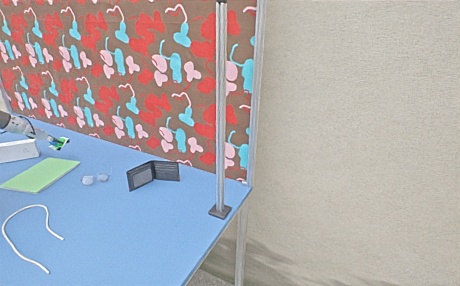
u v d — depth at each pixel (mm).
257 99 834
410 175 832
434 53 691
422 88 732
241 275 1168
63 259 681
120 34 1028
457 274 882
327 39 794
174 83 990
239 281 1188
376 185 893
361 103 818
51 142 1094
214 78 898
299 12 801
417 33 692
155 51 976
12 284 615
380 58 750
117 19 1006
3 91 1673
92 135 1388
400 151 819
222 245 1387
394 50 728
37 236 752
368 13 723
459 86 693
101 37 1084
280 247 1203
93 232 768
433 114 743
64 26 1169
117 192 947
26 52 1394
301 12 798
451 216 822
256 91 820
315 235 1088
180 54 928
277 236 1186
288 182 1050
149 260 680
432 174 802
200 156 1067
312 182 1001
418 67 718
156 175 1013
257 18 735
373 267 1019
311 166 977
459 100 704
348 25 755
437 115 739
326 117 884
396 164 838
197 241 740
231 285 1471
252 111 854
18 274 639
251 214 1208
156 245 726
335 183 959
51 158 1152
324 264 1123
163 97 1043
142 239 745
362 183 913
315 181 993
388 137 819
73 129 1457
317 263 1139
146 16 936
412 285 972
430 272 922
